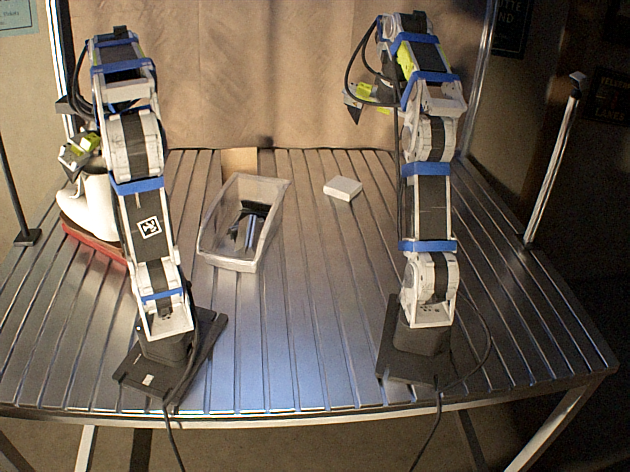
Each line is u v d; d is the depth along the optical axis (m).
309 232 1.068
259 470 1.470
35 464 1.355
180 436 1.552
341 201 1.192
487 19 1.208
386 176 1.353
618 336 2.052
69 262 0.924
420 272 0.700
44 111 1.376
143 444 1.505
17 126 1.387
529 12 1.368
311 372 0.739
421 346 0.757
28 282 0.858
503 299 0.910
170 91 1.296
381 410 0.707
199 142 1.407
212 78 1.278
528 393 0.770
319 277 0.939
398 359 0.757
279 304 0.867
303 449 1.551
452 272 0.695
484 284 0.947
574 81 0.826
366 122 1.433
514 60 1.480
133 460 1.445
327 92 1.361
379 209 1.172
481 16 1.231
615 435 1.559
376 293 0.908
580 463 1.467
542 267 1.009
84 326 0.778
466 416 1.443
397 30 0.755
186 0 1.134
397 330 0.762
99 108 0.501
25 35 1.207
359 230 1.109
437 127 0.687
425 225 0.722
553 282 0.964
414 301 0.714
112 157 0.503
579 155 1.885
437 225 0.725
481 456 1.311
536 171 1.786
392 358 0.759
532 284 0.955
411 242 0.716
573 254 2.280
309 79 1.320
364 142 1.476
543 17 1.382
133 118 0.519
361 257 1.002
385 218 1.138
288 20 1.204
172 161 1.332
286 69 1.294
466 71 1.342
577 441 1.554
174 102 1.319
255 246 0.974
